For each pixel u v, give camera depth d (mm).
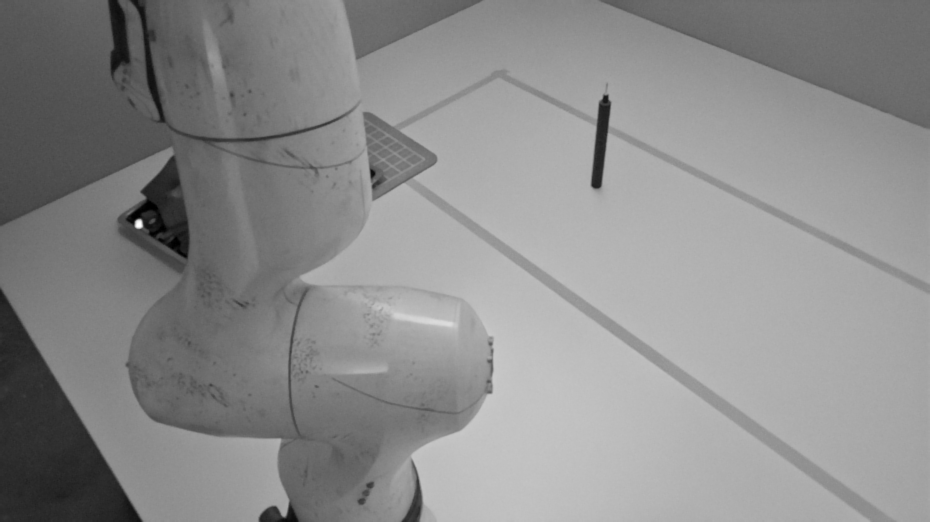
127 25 628
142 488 811
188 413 474
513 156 1220
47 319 1002
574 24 1542
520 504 777
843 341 912
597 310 967
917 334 915
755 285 986
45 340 975
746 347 912
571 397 871
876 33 1205
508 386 887
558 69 1414
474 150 1237
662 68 1398
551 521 762
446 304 485
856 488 773
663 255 1036
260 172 375
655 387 876
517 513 770
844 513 754
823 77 1314
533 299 987
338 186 401
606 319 955
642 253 1040
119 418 880
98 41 1113
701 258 1028
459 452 825
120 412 886
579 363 907
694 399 861
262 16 341
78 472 1629
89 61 1119
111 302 1020
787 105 1290
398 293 488
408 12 1511
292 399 461
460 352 463
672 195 1129
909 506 756
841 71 1283
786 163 1172
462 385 463
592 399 868
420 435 481
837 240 1041
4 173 1116
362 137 417
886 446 806
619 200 1126
